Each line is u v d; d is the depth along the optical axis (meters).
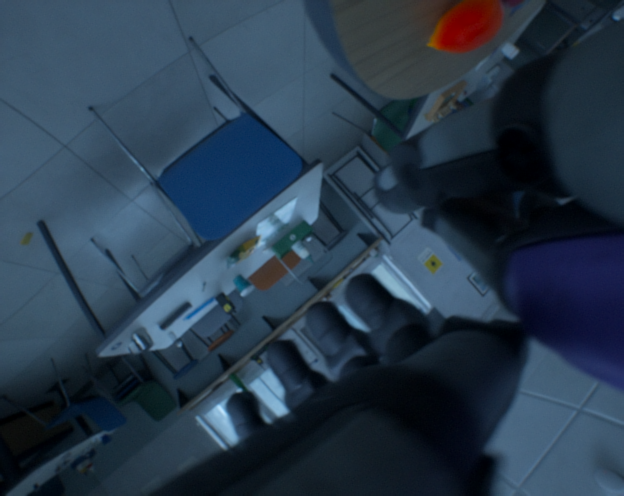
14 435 2.404
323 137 3.049
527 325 0.080
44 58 0.820
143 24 0.950
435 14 0.213
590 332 0.056
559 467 1.359
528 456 1.530
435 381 0.055
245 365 3.519
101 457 3.182
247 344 3.587
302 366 0.197
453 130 0.097
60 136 1.047
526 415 1.811
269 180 1.002
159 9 0.945
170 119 1.477
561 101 0.055
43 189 1.160
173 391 3.427
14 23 0.738
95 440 2.557
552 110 0.057
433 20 0.220
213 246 1.198
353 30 0.170
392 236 3.838
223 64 1.422
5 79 0.800
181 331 1.781
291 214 1.541
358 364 0.178
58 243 1.471
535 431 1.636
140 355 3.395
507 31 0.391
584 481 1.252
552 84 0.057
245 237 1.347
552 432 1.537
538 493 1.335
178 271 1.220
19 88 0.833
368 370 0.061
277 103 2.053
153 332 1.411
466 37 0.207
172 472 3.191
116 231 1.837
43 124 0.959
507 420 1.927
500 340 0.089
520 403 1.965
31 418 2.598
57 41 0.811
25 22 0.747
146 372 3.298
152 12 0.936
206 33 1.184
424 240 3.912
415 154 0.117
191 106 1.514
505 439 1.781
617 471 1.213
